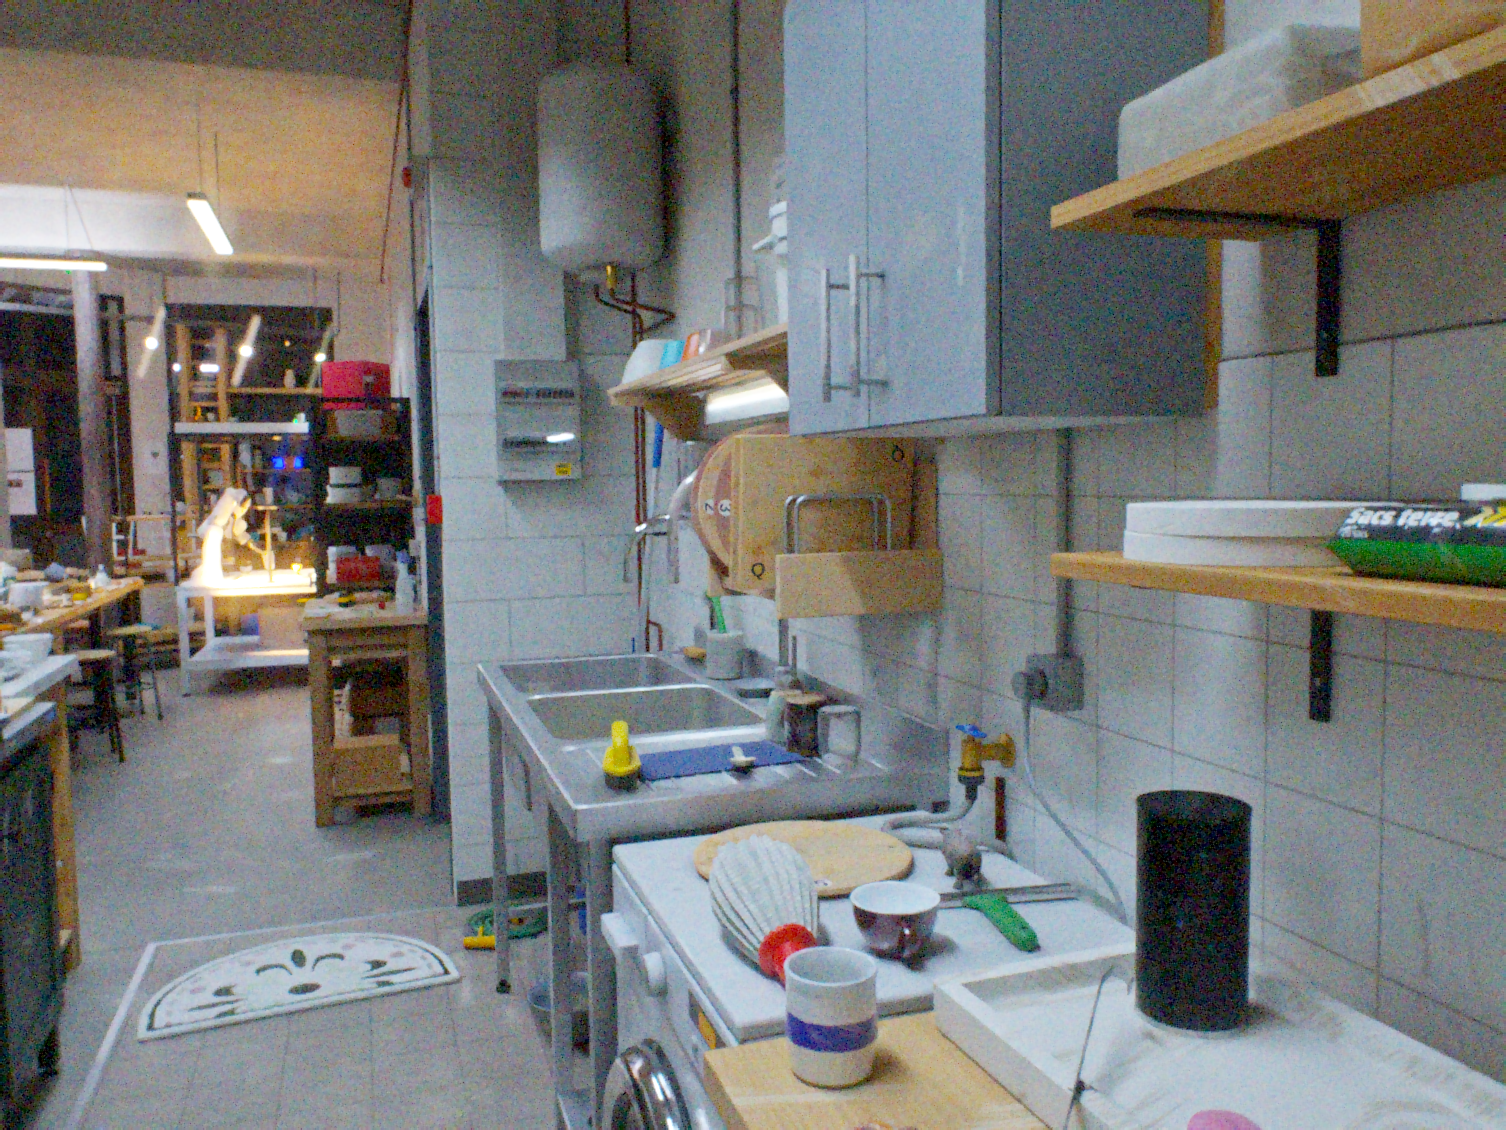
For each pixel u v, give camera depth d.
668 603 3.659
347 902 3.902
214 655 8.052
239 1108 2.618
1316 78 0.934
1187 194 1.014
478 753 3.838
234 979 3.260
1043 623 1.646
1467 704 1.016
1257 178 0.962
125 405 10.839
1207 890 1.039
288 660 7.993
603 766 1.860
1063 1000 1.131
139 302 10.847
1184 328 1.270
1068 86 1.207
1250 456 1.252
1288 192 1.012
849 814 2.339
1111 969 1.060
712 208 3.075
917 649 2.024
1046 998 1.136
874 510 1.946
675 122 3.354
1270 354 1.228
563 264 3.396
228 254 8.580
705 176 3.124
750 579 1.909
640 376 2.976
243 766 5.831
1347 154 0.894
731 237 2.932
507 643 3.844
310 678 4.721
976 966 1.270
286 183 7.842
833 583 1.863
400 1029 2.985
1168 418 1.326
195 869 4.266
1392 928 1.100
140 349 10.866
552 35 3.718
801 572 1.845
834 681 2.387
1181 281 1.265
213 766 5.841
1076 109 1.212
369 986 3.202
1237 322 1.269
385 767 4.863
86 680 8.089
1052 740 1.635
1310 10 1.157
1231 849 1.039
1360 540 0.848
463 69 3.688
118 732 5.954
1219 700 1.312
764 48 2.652
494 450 3.763
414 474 5.529
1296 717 1.204
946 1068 1.052
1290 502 1.074
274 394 11.431
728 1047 1.098
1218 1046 1.035
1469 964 1.024
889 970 1.263
